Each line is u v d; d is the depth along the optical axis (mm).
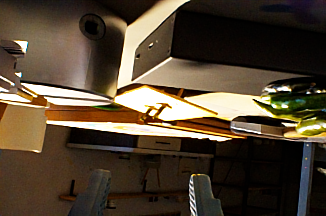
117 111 583
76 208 227
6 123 532
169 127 671
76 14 174
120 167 3515
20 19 166
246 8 177
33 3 168
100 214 235
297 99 206
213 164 4595
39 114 562
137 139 2753
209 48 183
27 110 547
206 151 3427
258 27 190
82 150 3188
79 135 3019
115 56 194
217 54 183
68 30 172
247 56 187
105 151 3376
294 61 193
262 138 5106
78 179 3163
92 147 2896
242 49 187
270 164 5000
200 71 204
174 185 4112
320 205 5984
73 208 227
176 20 180
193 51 181
